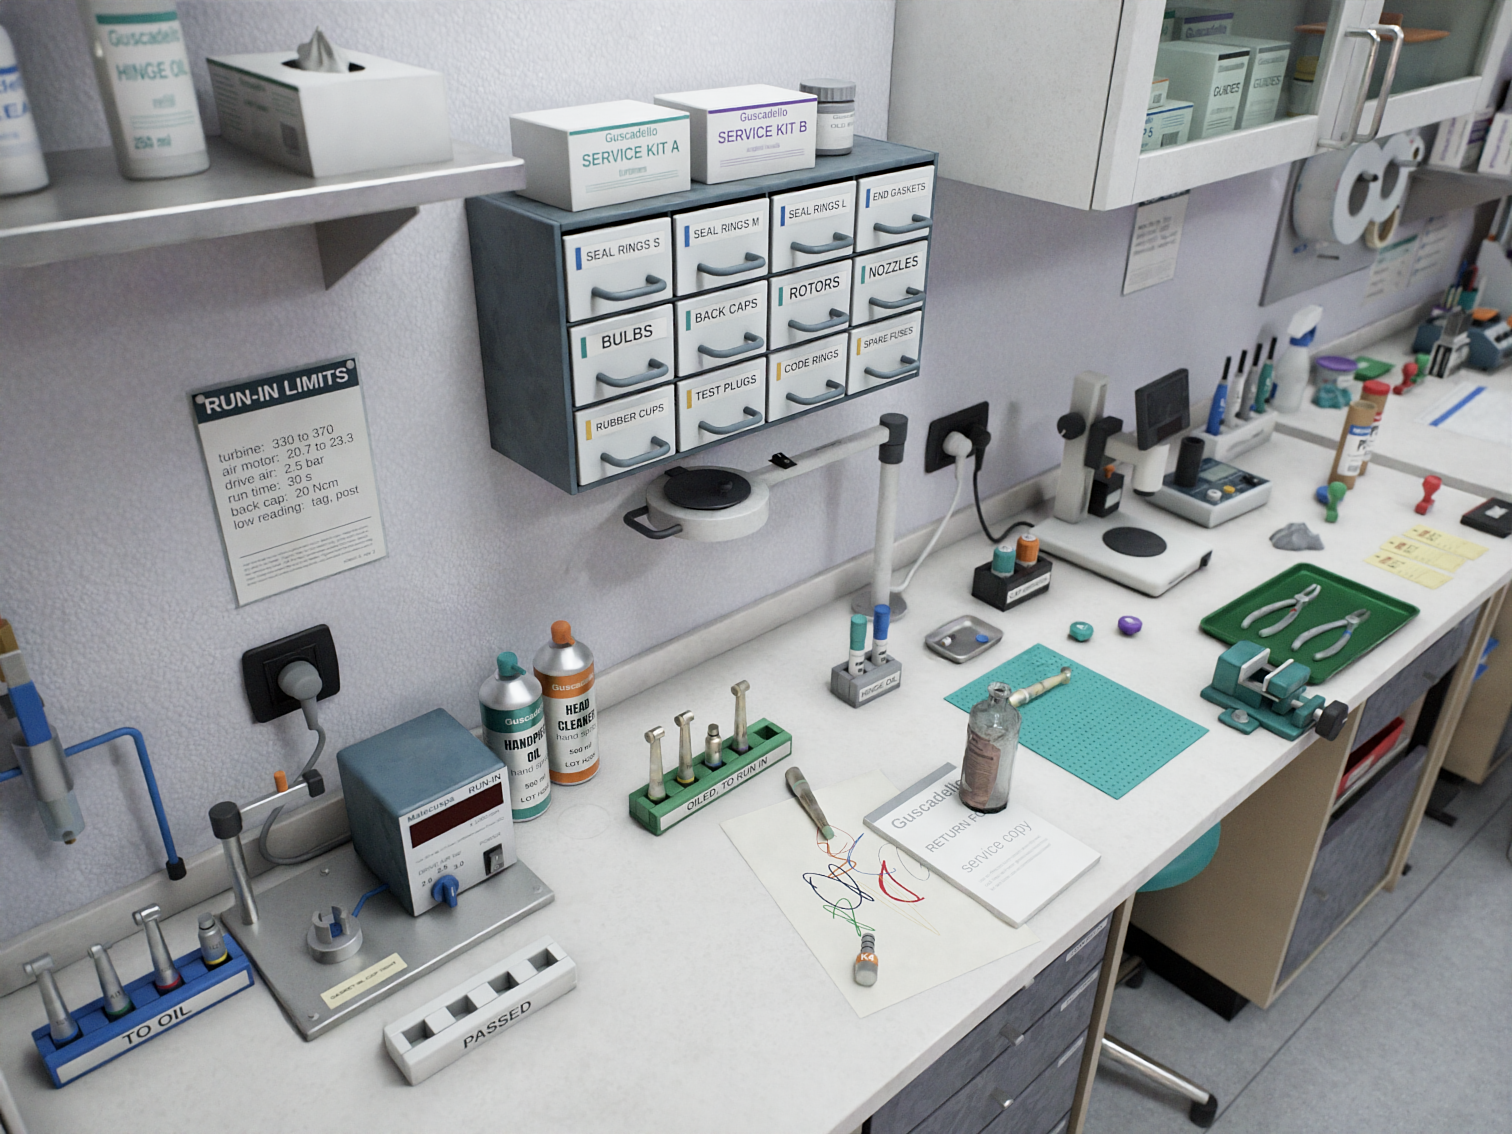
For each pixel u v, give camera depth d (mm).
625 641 1544
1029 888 1273
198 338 1050
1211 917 2212
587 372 1149
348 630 1262
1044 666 1642
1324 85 1549
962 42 1389
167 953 1106
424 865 1199
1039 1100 1560
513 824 1357
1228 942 2202
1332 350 2656
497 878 1269
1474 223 2968
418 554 1284
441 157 932
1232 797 1429
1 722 1065
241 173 880
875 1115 1245
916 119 1471
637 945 1210
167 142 848
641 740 1491
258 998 1148
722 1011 1143
